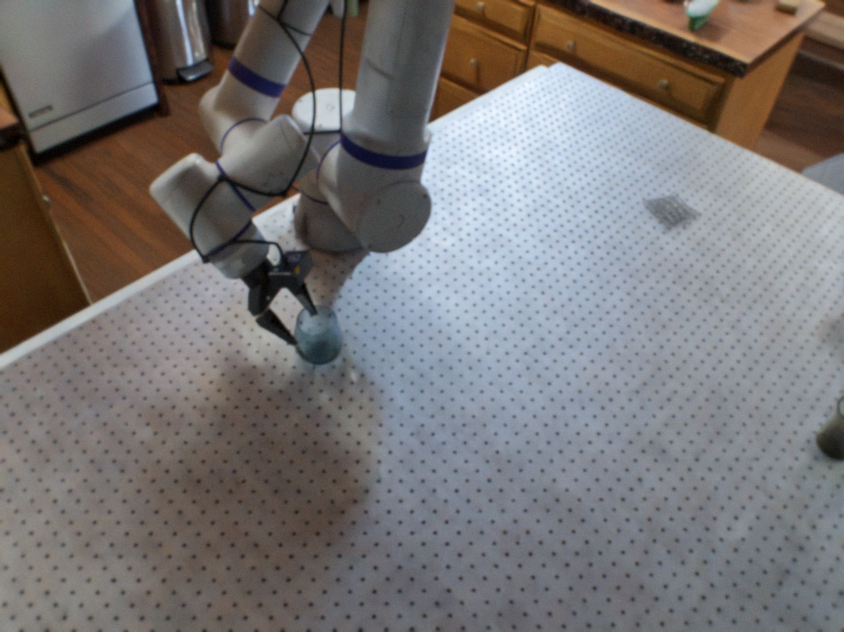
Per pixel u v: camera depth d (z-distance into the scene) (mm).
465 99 2852
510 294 1414
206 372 1243
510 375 1272
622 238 1551
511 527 1070
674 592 1011
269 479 1105
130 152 3126
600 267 1482
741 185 1713
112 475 1095
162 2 3225
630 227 1578
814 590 1021
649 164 1753
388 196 1197
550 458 1157
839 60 3334
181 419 1173
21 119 2808
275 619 959
